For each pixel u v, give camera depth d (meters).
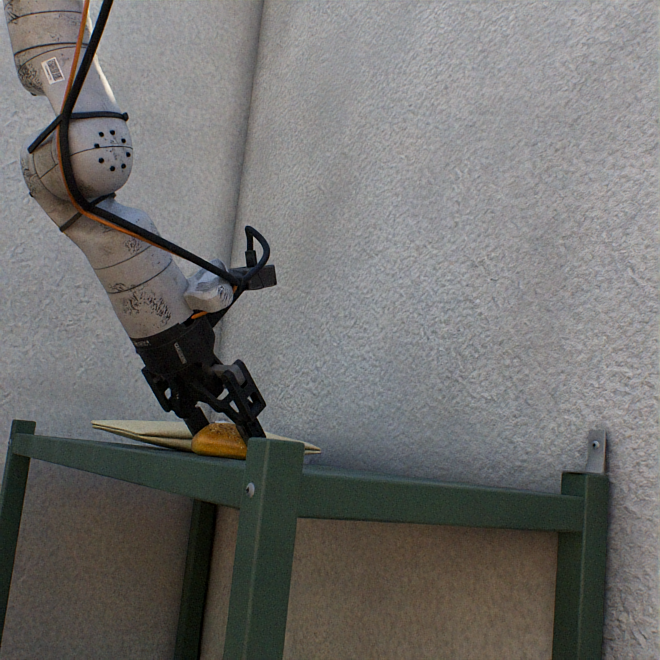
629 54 0.771
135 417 1.366
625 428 0.701
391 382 1.001
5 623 1.226
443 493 0.599
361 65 1.205
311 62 1.349
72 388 1.313
